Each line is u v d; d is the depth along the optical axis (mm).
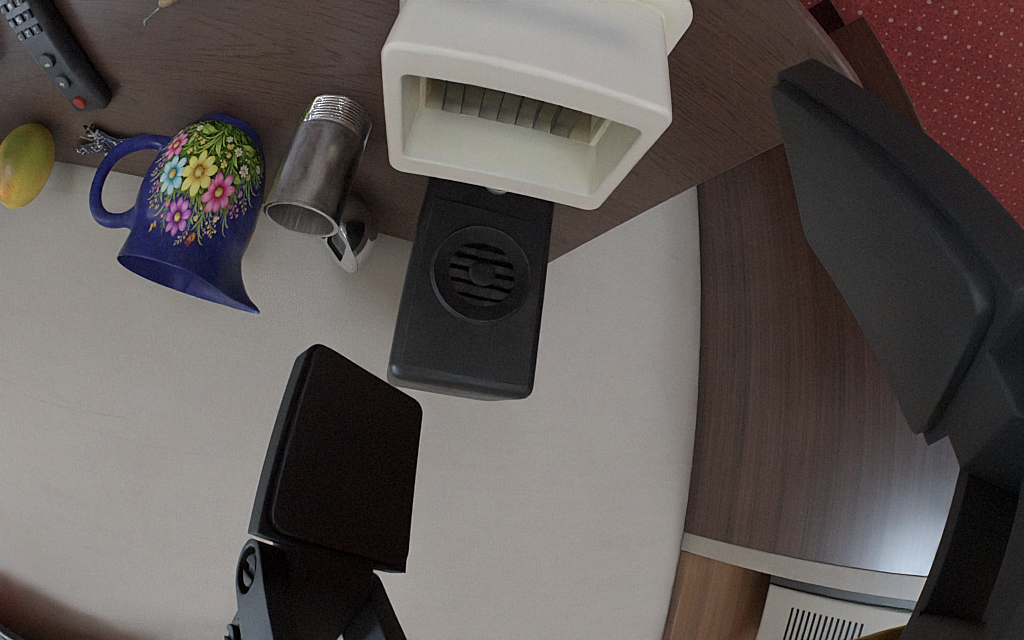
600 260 571
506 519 455
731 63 160
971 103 438
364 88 213
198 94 202
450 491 431
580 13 123
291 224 236
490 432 463
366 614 63
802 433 444
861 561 317
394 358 229
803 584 519
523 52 113
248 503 334
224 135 217
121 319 295
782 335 504
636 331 582
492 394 247
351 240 318
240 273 259
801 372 466
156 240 189
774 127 194
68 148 227
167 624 258
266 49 174
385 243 439
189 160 198
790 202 518
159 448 299
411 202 352
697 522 556
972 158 574
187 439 316
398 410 88
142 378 301
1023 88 288
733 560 478
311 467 65
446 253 244
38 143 171
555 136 185
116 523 258
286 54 180
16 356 217
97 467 259
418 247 243
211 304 345
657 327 603
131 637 228
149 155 267
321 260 404
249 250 370
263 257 376
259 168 249
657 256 627
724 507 522
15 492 189
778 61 149
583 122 190
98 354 277
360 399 81
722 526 514
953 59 378
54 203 252
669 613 541
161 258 189
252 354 360
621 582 514
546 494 482
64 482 232
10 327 214
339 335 404
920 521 269
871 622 378
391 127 146
